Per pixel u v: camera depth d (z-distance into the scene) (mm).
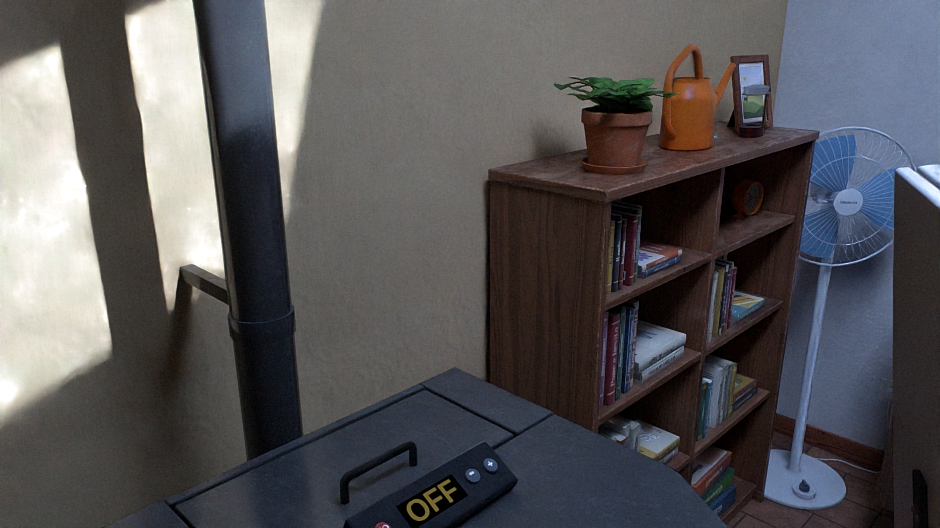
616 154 1420
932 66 2132
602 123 1398
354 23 1212
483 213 1544
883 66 2222
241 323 913
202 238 1103
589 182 1360
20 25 876
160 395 1111
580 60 1666
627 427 1670
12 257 925
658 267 1593
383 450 898
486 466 805
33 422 987
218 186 868
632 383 1641
